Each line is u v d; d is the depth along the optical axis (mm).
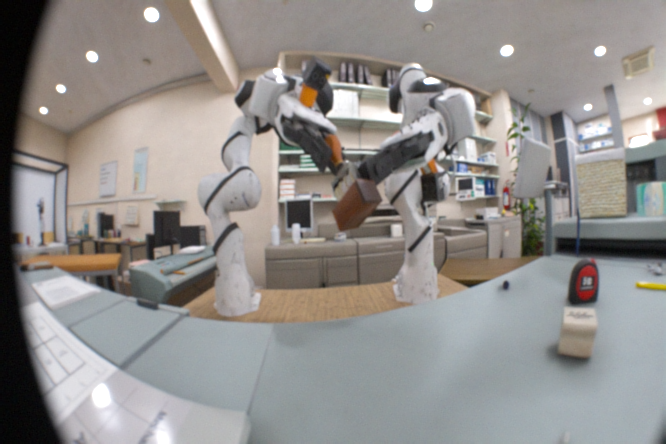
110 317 155
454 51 2874
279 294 797
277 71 435
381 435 139
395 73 3300
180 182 2600
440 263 2324
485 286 452
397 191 725
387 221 2537
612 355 85
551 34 1806
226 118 2865
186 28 1389
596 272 201
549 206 561
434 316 357
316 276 1956
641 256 192
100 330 109
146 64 1721
